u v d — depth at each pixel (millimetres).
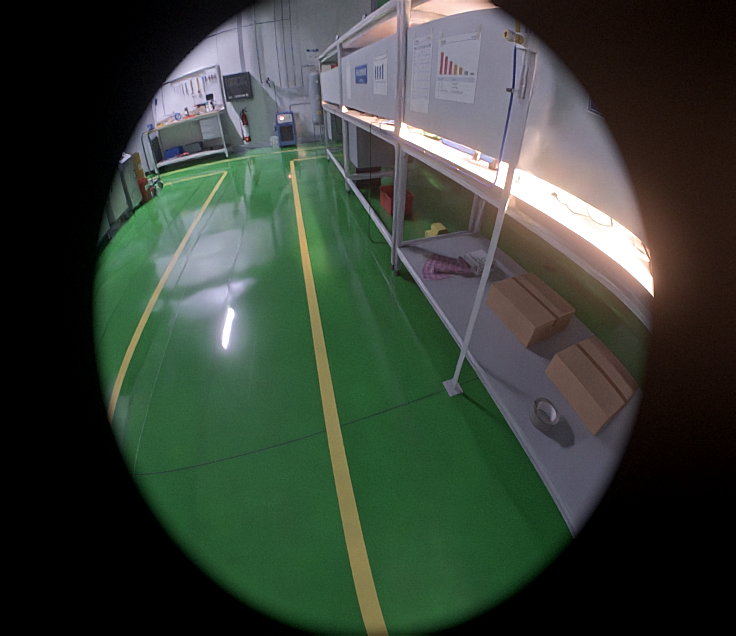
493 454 1040
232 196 3429
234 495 924
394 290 1858
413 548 816
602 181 485
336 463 1030
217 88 5034
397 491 954
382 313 1681
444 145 1263
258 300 1786
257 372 1352
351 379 1322
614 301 1758
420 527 863
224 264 2139
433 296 1443
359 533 852
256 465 1014
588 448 810
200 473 972
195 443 1062
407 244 1904
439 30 912
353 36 2030
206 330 1574
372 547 821
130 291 1890
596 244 523
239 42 4547
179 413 1161
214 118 4844
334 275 1999
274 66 5227
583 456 793
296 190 3489
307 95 5783
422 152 1226
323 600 703
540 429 874
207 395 1242
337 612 678
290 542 825
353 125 2656
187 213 3067
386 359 1412
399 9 1130
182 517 837
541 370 1071
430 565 776
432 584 735
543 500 891
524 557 758
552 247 2342
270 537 831
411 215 2825
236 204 3187
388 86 1504
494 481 962
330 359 1415
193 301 1784
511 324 1233
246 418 1163
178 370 1346
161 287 1917
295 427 1139
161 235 2637
